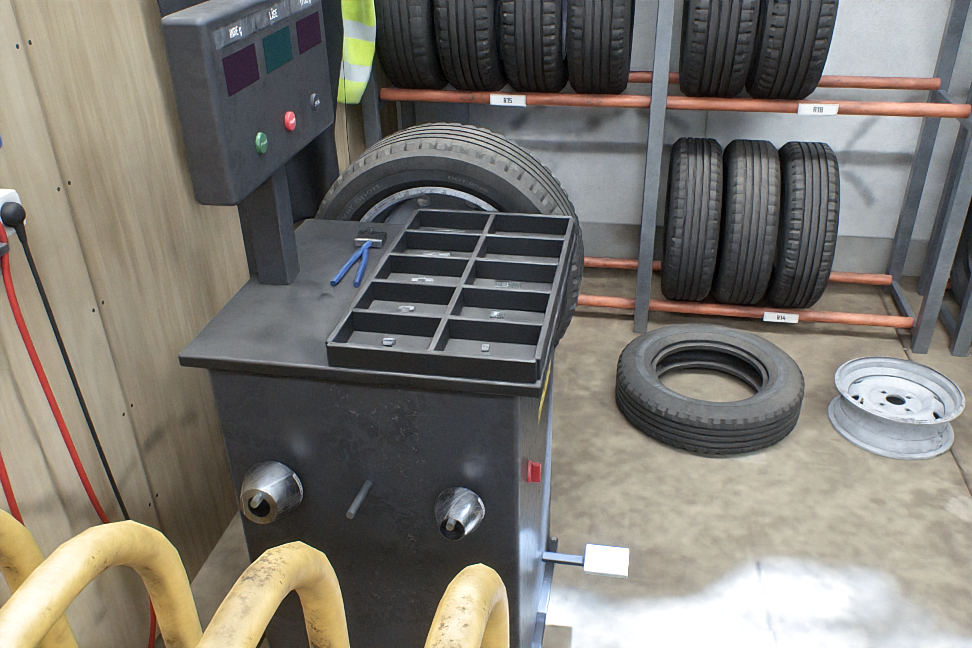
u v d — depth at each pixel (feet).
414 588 5.265
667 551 7.145
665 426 8.206
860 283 10.874
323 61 5.201
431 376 4.283
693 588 6.789
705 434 8.076
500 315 4.783
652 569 6.973
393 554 5.149
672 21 8.469
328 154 7.947
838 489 7.778
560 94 9.271
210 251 6.836
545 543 6.740
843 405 8.596
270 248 5.073
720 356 9.639
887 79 9.608
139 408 6.002
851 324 9.989
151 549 3.115
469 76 9.176
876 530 7.312
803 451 8.266
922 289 10.938
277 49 4.543
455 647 2.375
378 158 5.894
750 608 6.602
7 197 4.388
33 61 4.717
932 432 8.154
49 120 4.879
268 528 5.237
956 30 9.391
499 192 5.790
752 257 9.392
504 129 11.489
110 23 5.361
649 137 9.089
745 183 9.331
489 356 4.183
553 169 11.644
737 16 8.138
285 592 2.700
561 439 8.505
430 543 5.044
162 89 5.989
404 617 5.418
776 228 9.280
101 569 2.820
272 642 5.795
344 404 4.634
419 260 5.228
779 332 10.245
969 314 9.418
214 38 3.883
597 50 8.590
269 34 4.440
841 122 10.646
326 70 5.260
